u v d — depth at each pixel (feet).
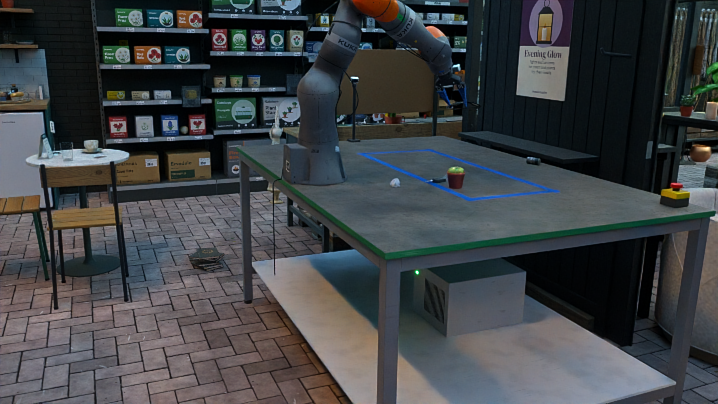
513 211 7.121
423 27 8.351
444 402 7.274
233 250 14.790
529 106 11.976
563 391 7.542
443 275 8.971
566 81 10.982
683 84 16.279
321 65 8.276
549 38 11.278
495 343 8.725
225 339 10.382
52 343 10.157
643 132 9.550
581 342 8.792
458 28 23.421
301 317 9.453
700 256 7.425
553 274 11.748
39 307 11.511
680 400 7.913
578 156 10.409
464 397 7.383
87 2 18.801
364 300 10.109
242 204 11.308
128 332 10.584
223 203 19.001
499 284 9.031
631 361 8.283
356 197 7.654
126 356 9.781
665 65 9.257
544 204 7.453
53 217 11.806
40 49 18.569
